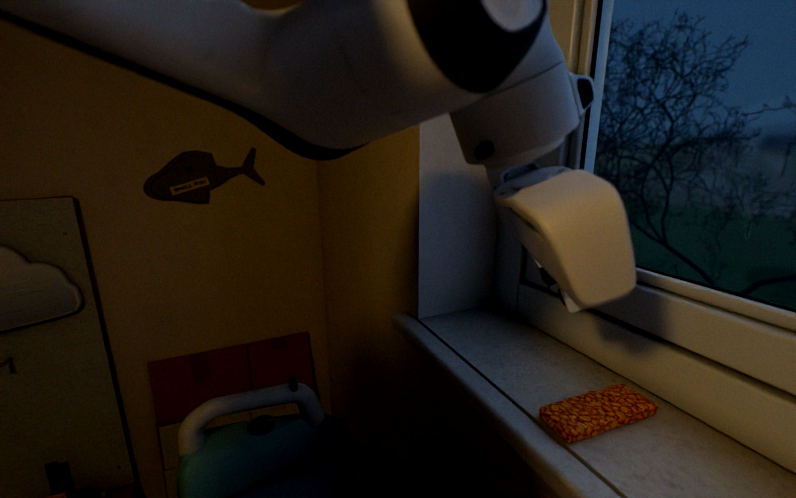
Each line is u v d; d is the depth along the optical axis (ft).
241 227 3.769
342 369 3.872
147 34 0.592
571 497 1.066
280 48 0.749
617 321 1.594
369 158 2.523
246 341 4.049
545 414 1.296
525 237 1.095
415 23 0.549
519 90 0.826
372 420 3.116
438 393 1.988
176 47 0.628
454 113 0.941
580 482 1.080
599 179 0.814
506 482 1.530
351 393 3.646
